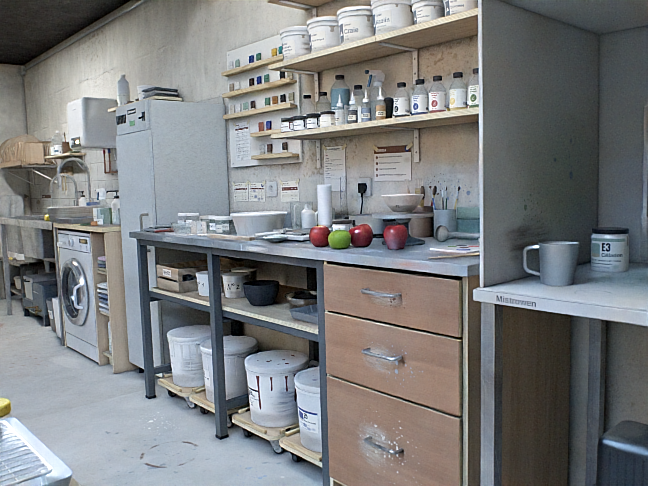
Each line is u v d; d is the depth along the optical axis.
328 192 2.649
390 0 2.258
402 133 2.527
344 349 1.958
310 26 2.583
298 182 3.065
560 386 1.987
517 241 1.597
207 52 3.614
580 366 2.021
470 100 2.018
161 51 4.045
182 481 2.275
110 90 4.724
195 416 2.925
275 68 2.754
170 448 2.570
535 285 1.512
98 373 3.648
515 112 1.559
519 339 1.791
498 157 1.515
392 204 2.073
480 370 1.660
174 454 2.511
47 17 4.671
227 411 2.724
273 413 2.514
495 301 1.443
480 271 1.503
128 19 4.390
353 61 2.644
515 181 1.575
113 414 2.974
